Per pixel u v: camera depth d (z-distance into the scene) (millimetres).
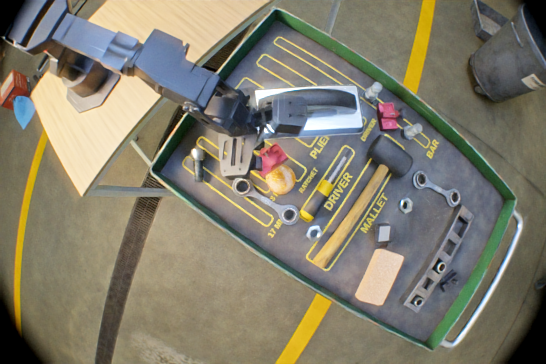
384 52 1462
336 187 565
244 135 404
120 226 1400
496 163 1392
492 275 1327
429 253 548
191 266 1377
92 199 1416
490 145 1403
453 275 529
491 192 555
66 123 585
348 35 1473
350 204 561
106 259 1384
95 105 577
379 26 1478
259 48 594
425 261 542
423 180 554
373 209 559
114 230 1398
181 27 598
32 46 212
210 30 595
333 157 570
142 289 1367
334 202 561
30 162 1448
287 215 562
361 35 1473
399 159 510
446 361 1278
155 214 1404
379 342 1317
